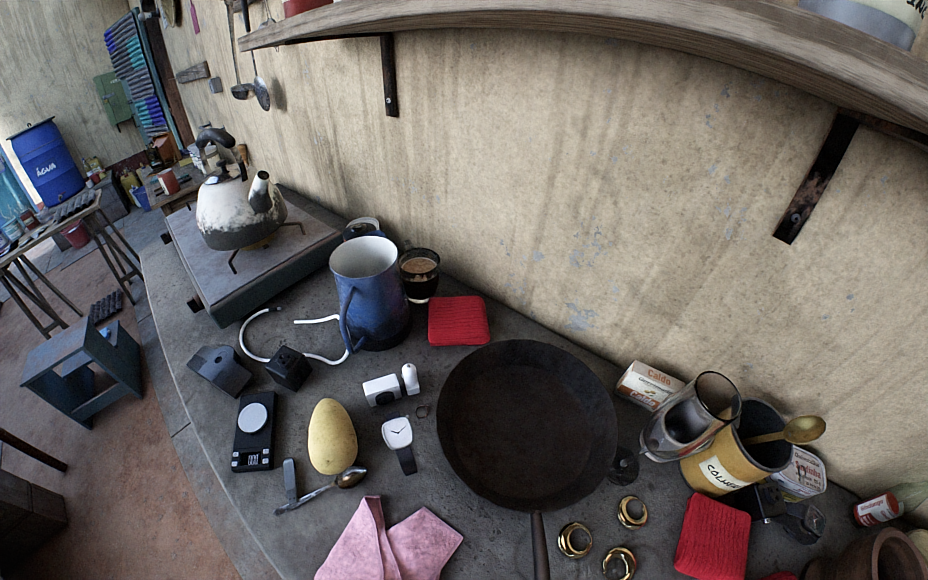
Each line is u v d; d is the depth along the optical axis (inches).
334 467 12.65
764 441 10.14
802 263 8.89
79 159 90.97
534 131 14.75
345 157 27.04
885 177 5.24
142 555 25.38
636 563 9.98
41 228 39.84
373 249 19.13
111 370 38.72
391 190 25.20
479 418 16.24
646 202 12.88
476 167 18.43
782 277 9.77
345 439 13.34
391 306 17.94
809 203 7.64
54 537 21.62
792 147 7.50
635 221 13.72
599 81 11.38
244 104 36.72
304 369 17.59
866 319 7.29
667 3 3.85
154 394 46.36
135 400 44.62
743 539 8.74
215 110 47.57
